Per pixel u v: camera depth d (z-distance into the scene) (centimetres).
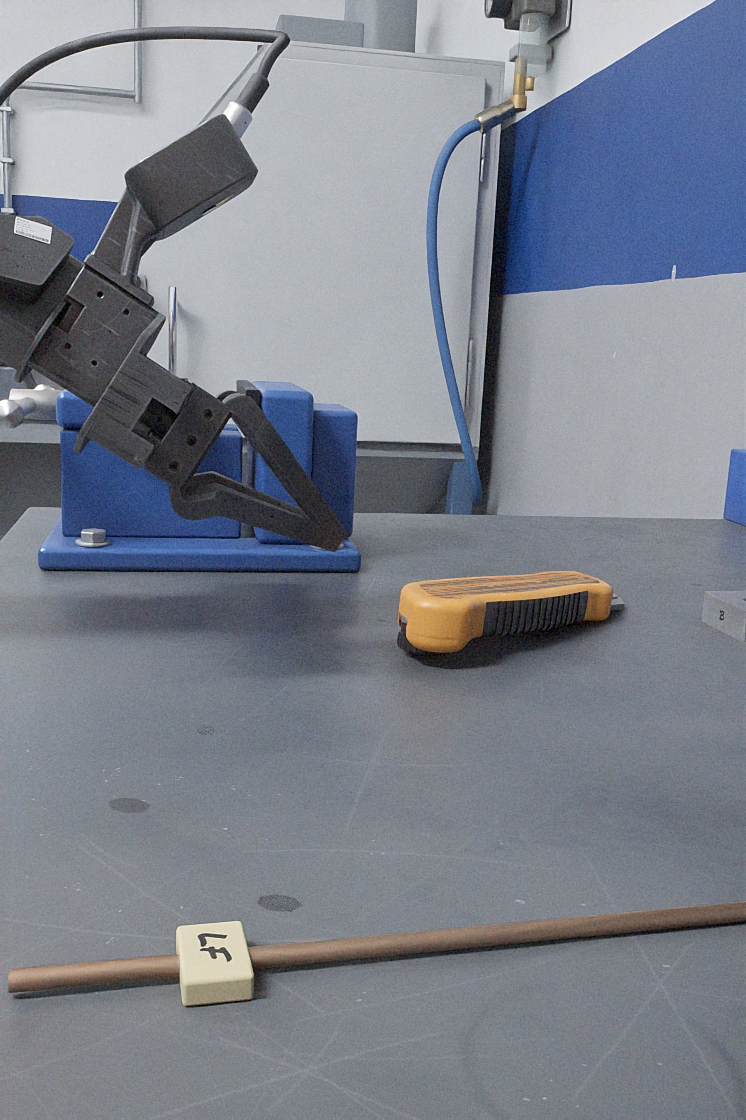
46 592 54.4
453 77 146.2
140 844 28.6
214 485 42.5
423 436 156.5
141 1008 21.7
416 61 146.2
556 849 29.4
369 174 147.1
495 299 163.0
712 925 25.9
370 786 33.0
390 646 47.9
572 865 28.6
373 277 150.2
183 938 23.2
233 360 149.3
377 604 55.3
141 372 36.5
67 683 41.0
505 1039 21.3
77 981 22.0
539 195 143.2
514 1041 21.3
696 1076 20.5
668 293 104.8
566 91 133.4
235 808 31.0
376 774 33.9
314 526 44.0
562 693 42.6
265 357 150.0
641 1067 20.7
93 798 31.2
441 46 199.0
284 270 147.8
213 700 39.9
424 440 156.7
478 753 36.0
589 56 125.9
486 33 169.2
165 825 29.7
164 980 22.7
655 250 107.8
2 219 40.6
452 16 190.9
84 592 54.8
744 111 90.9
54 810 30.3
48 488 292.8
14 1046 20.4
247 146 143.5
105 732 36.3
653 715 40.6
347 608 54.2
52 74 270.6
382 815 31.0
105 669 42.8
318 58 143.9
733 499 87.5
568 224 132.3
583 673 45.3
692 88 100.3
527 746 36.8
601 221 121.9
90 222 279.8
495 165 151.2
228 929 23.6
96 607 52.0
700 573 66.9
